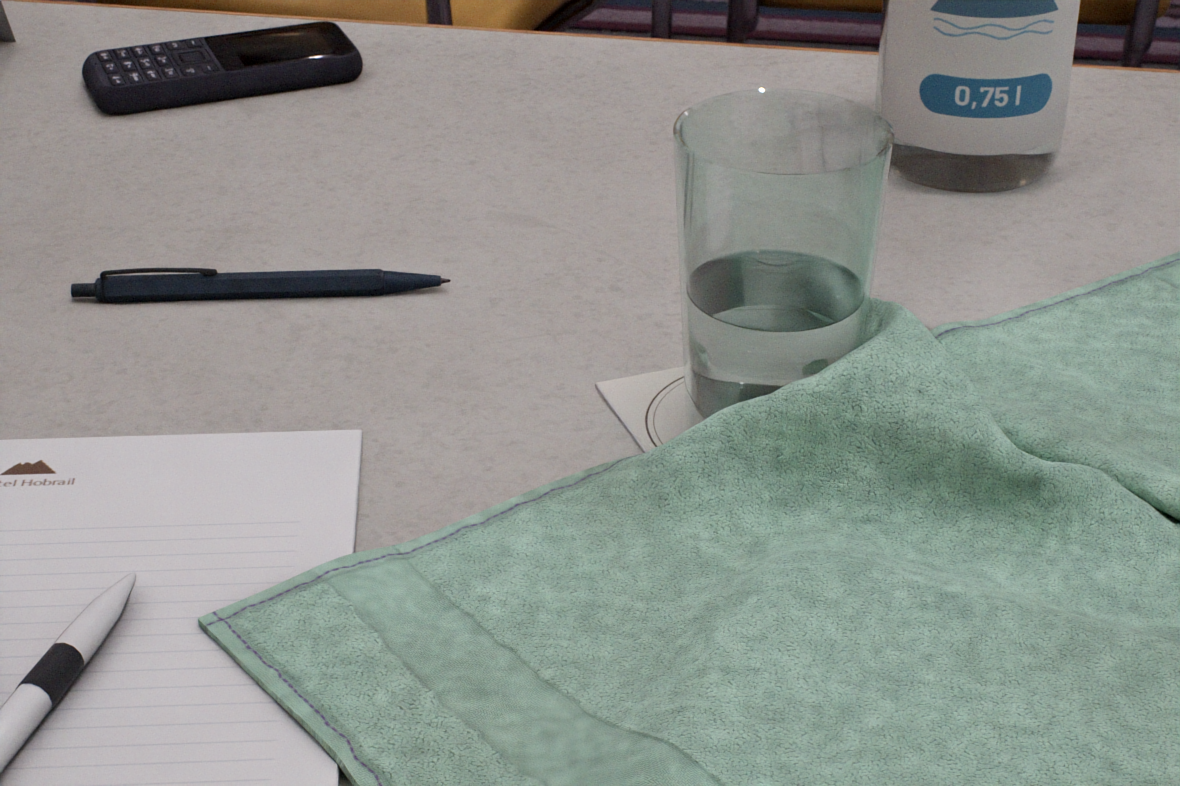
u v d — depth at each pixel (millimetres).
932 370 655
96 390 729
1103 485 648
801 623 588
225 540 641
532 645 601
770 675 568
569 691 583
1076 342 752
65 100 951
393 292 789
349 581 619
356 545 648
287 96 954
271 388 730
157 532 645
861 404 652
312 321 772
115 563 631
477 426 708
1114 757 540
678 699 563
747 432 656
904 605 596
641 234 833
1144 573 630
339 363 745
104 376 737
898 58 849
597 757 552
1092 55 2994
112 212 851
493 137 914
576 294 789
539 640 603
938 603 596
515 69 982
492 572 631
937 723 552
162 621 606
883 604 596
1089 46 3024
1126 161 892
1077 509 645
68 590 619
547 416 714
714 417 661
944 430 644
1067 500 643
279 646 592
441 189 869
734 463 657
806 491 657
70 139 913
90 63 953
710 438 658
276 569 628
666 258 815
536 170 885
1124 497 648
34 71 980
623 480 667
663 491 657
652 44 1009
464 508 666
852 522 650
